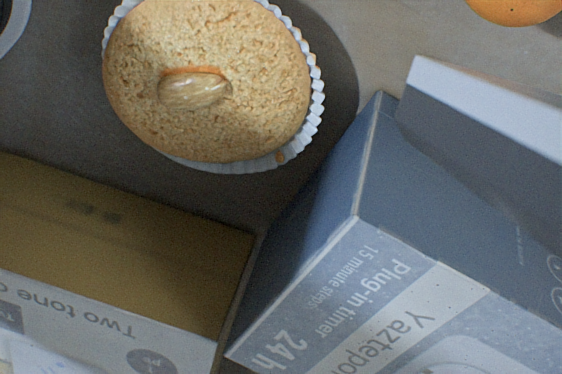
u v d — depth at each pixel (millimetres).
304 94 188
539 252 180
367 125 184
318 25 186
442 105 56
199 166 219
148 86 193
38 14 208
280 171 228
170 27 180
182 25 179
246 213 247
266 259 222
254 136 199
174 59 185
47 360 252
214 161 213
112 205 248
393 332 179
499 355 175
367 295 171
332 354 193
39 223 234
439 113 56
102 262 228
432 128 57
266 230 251
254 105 189
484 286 159
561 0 135
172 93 185
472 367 182
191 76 182
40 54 219
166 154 219
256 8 173
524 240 180
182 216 252
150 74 190
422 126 59
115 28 189
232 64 181
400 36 183
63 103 232
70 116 235
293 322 187
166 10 179
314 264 167
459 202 177
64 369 254
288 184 232
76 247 230
